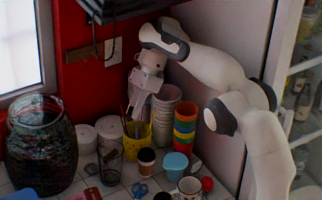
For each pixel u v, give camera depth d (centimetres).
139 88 208.9
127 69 225.4
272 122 159.2
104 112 231.9
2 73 204.7
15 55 203.4
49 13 198.3
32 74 212.1
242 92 167.2
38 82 215.5
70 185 209.2
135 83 205.6
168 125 216.2
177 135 210.4
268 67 174.6
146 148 210.3
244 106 164.8
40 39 203.0
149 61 202.2
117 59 218.8
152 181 212.8
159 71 208.1
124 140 215.4
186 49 177.2
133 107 209.4
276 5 165.0
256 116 159.9
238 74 168.1
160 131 219.2
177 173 209.6
